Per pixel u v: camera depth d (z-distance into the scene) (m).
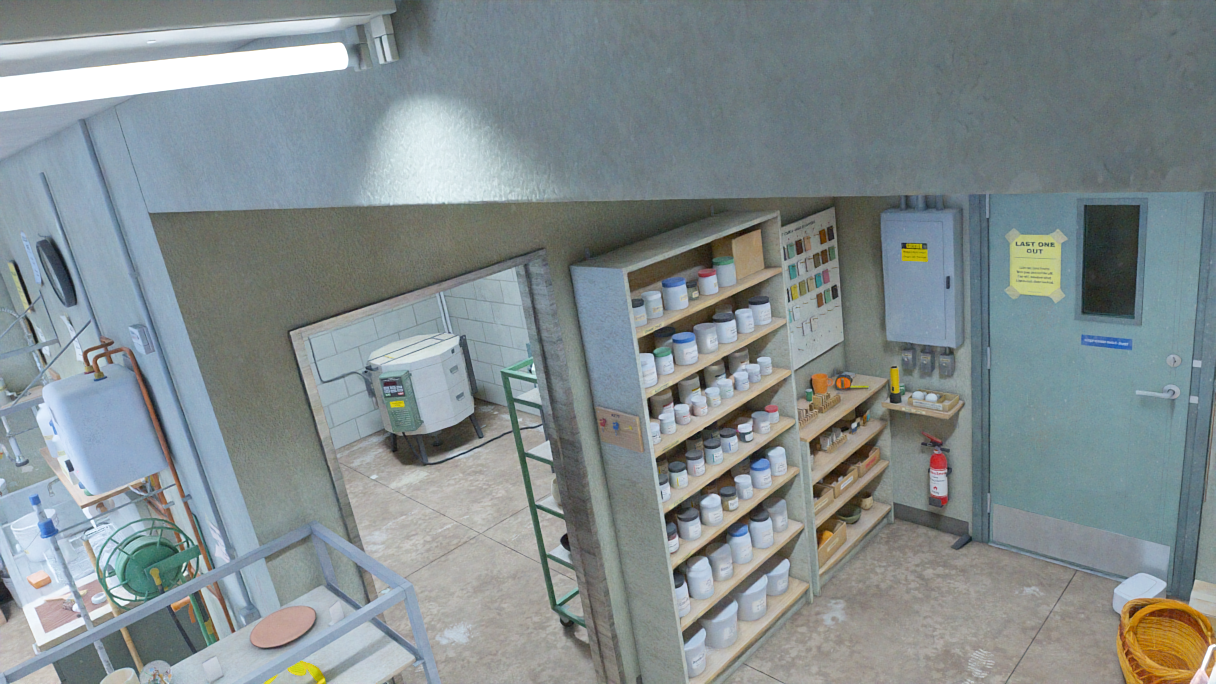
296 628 2.097
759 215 3.236
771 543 3.598
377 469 6.230
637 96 0.672
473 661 3.857
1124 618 3.081
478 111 0.835
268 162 1.277
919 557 4.079
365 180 1.062
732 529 3.504
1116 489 3.534
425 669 1.948
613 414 2.950
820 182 0.574
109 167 2.043
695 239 2.966
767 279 3.415
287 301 2.178
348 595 2.415
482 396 7.350
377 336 6.907
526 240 2.731
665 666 3.289
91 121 2.029
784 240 3.760
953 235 3.595
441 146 0.906
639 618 3.309
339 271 2.273
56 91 0.682
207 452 2.287
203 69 0.762
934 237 3.654
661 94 0.652
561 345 2.882
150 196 1.846
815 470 3.832
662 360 2.970
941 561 4.017
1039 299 3.512
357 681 1.868
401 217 2.389
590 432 3.058
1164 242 3.088
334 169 1.117
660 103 0.656
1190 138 0.407
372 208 2.320
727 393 3.283
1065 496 3.717
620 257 2.866
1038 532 3.872
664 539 3.010
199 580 2.046
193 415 2.261
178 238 1.964
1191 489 3.289
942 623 3.586
